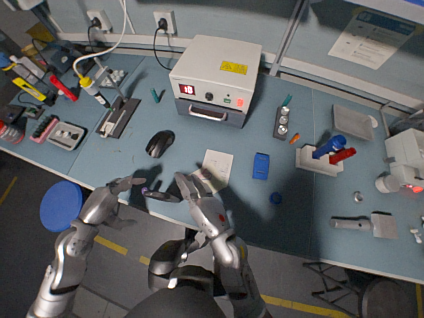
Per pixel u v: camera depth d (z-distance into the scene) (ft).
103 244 3.409
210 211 0.914
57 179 4.035
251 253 3.367
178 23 1.672
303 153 1.413
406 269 1.074
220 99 1.281
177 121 1.666
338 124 1.650
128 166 1.479
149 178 1.433
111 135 1.579
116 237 3.484
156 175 1.444
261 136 1.593
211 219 0.875
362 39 1.233
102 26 1.788
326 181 1.406
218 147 1.546
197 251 3.400
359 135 1.497
